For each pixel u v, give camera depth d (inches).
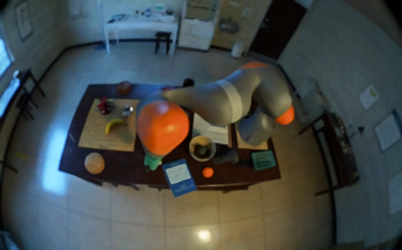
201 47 110.94
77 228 38.80
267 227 56.07
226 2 82.60
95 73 83.02
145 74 89.73
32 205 32.80
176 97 15.94
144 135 12.51
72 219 40.01
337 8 41.80
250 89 15.98
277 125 90.51
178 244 47.21
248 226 55.51
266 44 117.10
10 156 36.10
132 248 42.11
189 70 99.70
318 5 60.09
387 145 28.05
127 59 95.48
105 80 81.23
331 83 75.55
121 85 40.80
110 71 86.15
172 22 81.66
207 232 51.88
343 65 60.06
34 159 44.87
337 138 57.21
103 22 84.64
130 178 31.15
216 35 112.41
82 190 48.35
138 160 33.74
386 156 28.13
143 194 55.08
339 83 67.64
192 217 54.29
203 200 58.86
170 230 49.78
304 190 69.63
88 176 28.51
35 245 20.88
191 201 57.73
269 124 36.18
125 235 44.37
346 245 34.56
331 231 55.71
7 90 28.18
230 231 53.39
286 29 97.51
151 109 12.33
